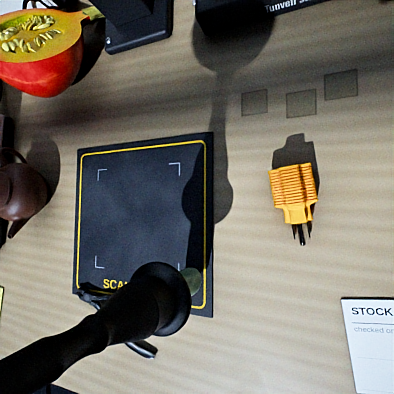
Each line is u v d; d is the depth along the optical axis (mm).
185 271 253
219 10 257
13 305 401
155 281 194
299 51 255
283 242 250
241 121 274
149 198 311
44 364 110
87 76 368
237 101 277
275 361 246
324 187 238
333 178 236
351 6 239
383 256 217
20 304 394
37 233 389
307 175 226
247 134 270
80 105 370
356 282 224
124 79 341
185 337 284
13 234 340
